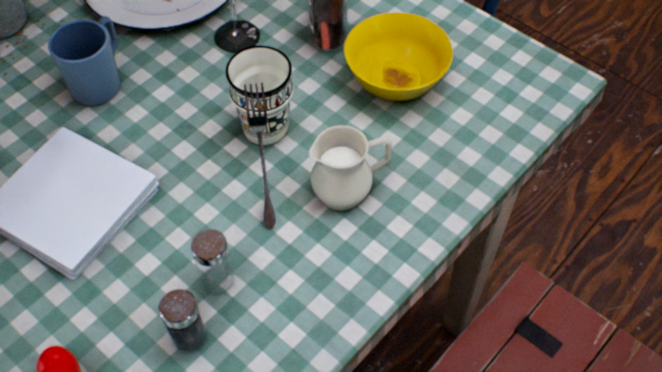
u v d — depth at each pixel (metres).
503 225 1.380
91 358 0.909
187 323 0.851
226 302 0.948
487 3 1.262
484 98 1.129
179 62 1.178
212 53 1.188
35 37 1.213
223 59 1.181
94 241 0.969
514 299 1.278
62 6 1.253
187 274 0.971
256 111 1.010
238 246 0.993
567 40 2.242
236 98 1.009
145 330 0.929
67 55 1.121
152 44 1.201
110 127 1.108
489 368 1.211
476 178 1.048
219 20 1.229
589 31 2.261
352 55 1.126
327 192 0.987
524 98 1.128
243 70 1.048
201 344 0.917
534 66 1.163
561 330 1.245
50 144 1.057
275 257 0.983
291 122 1.108
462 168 1.058
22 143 1.094
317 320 0.933
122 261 0.983
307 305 0.944
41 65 1.179
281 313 0.939
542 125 1.099
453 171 1.055
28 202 1.004
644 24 2.274
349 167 0.945
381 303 0.944
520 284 1.293
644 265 1.820
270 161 1.069
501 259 1.835
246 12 1.239
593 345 1.230
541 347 1.228
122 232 1.007
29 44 1.205
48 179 1.024
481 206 1.022
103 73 1.089
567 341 1.234
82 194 1.010
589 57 2.202
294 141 1.089
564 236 1.868
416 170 1.057
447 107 1.120
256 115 1.024
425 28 1.141
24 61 1.184
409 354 1.703
